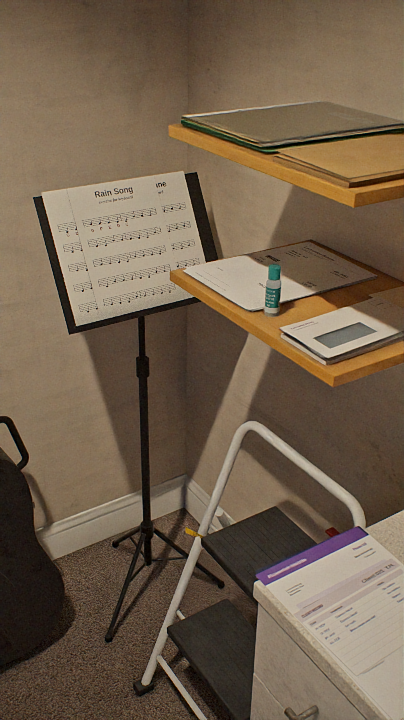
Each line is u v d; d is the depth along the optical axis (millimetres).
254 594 1159
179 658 1947
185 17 1785
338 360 1140
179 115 1884
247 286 1370
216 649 1685
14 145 1689
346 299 1341
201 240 1756
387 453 1582
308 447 1819
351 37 1375
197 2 1742
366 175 1006
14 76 1627
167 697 1846
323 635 1064
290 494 1940
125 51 1740
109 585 2164
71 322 1593
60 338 1964
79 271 1607
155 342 2142
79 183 1813
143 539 2026
